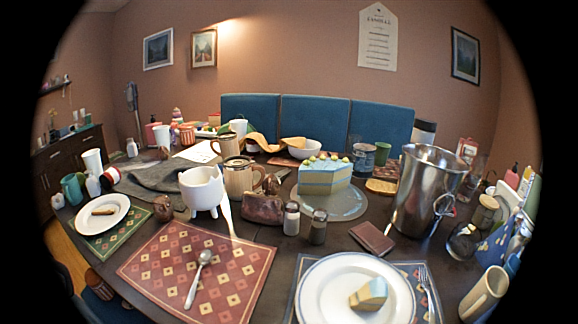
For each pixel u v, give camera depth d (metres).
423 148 0.449
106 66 1.687
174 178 0.615
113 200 0.438
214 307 0.239
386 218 0.469
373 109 1.096
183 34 1.453
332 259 0.329
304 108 1.173
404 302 0.224
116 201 0.437
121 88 1.850
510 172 0.428
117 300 0.354
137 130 2.024
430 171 0.320
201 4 1.307
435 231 0.399
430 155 0.443
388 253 0.356
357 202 0.537
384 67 1.235
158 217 0.406
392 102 1.333
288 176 0.689
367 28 1.149
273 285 0.297
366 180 0.673
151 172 0.655
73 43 0.954
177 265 0.305
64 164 1.082
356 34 1.201
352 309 0.239
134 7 1.378
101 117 1.824
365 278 0.295
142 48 1.582
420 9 0.966
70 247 0.788
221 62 1.501
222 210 0.491
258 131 1.300
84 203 0.411
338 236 0.416
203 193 0.406
